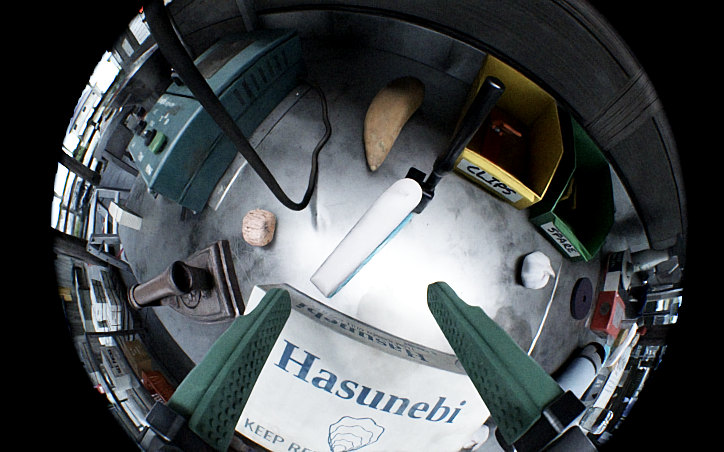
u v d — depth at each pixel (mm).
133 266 223
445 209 256
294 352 147
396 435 128
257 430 122
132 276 1004
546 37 130
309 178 249
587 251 195
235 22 321
